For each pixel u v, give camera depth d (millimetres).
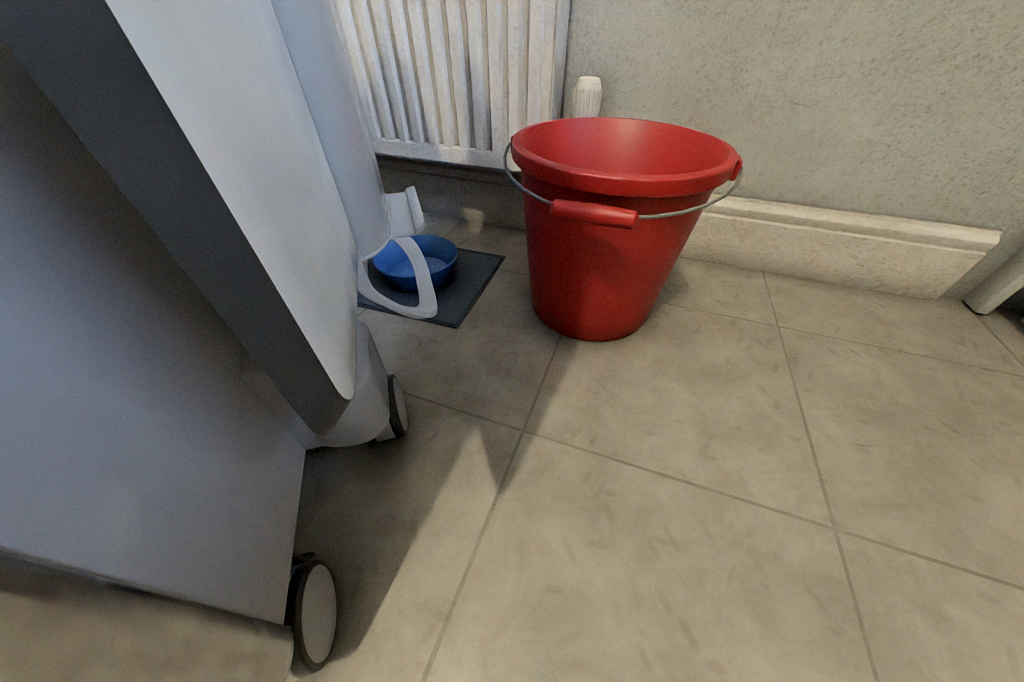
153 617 127
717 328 556
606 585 305
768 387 469
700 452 399
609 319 489
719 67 523
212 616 155
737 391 463
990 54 433
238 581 183
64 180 137
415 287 592
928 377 486
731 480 375
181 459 163
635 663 269
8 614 89
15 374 107
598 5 522
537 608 293
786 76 505
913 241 573
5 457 100
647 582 307
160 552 142
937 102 474
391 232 205
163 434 156
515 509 351
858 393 464
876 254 600
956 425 429
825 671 267
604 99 597
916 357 514
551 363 496
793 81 506
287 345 75
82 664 104
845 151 538
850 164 546
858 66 476
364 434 295
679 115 577
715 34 501
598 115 615
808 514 351
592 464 386
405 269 655
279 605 213
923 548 329
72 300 129
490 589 302
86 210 143
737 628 285
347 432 285
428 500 356
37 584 97
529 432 415
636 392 460
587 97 545
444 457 390
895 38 450
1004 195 512
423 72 582
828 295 625
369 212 174
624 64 557
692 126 581
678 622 287
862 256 609
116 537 126
